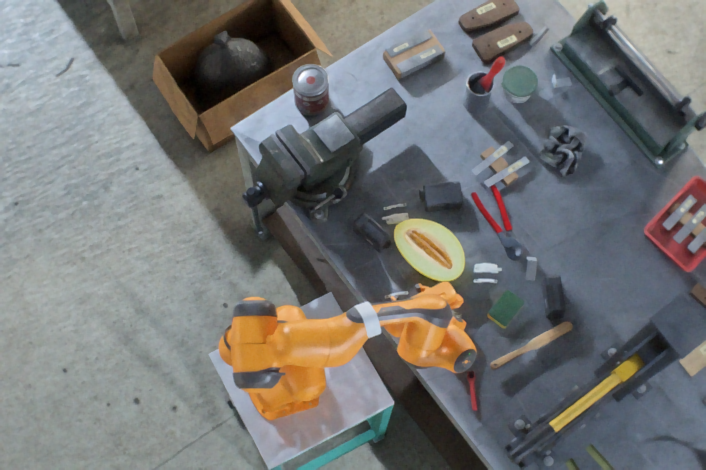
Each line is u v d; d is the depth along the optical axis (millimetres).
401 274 3018
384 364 3575
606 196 3106
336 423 2967
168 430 3705
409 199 3096
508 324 2971
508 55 3262
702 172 3136
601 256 3042
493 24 3292
